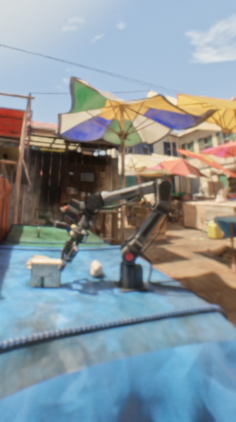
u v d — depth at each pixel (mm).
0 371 330
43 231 1605
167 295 552
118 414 318
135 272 606
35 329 404
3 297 506
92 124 2493
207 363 383
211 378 372
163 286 603
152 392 340
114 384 331
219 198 5087
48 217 3104
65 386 318
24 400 303
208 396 360
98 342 380
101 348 368
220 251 2863
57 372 327
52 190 3747
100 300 521
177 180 14035
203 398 355
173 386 351
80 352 359
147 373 350
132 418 323
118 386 331
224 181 10499
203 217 4721
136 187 706
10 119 2814
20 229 1583
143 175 11087
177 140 15192
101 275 695
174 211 6657
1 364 339
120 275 610
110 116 2389
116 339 389
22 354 353
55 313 456
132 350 369
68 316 448
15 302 488
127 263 602
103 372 336
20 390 308
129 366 349
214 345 407
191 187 12035
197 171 6921
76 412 308
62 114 2029
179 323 444
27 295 524
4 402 299
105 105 2083
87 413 310
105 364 343
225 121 2813
